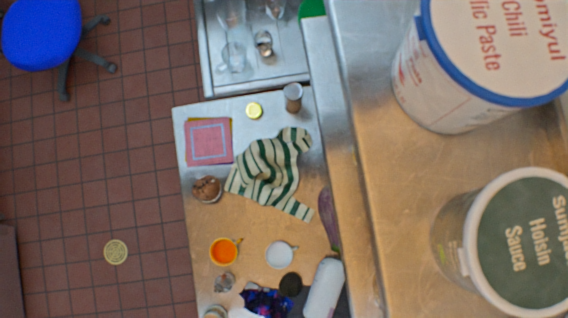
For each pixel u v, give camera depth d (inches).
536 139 22.71
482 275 15.88
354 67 23.25
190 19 100.13
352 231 36.69
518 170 16.46
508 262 15.95
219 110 60.58
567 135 21.35
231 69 61.52
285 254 57.17
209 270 57.18
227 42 62.15
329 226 55.68
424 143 22.63
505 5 15.93
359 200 37.10
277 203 57.64
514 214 16.24
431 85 18.00
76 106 96.73
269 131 60.15
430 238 21.68
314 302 51.91
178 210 93.20
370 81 23.14
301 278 57.10
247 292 56.39
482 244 16.06
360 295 35.86
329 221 55.36
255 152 55.35
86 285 90.48
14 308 81.48
